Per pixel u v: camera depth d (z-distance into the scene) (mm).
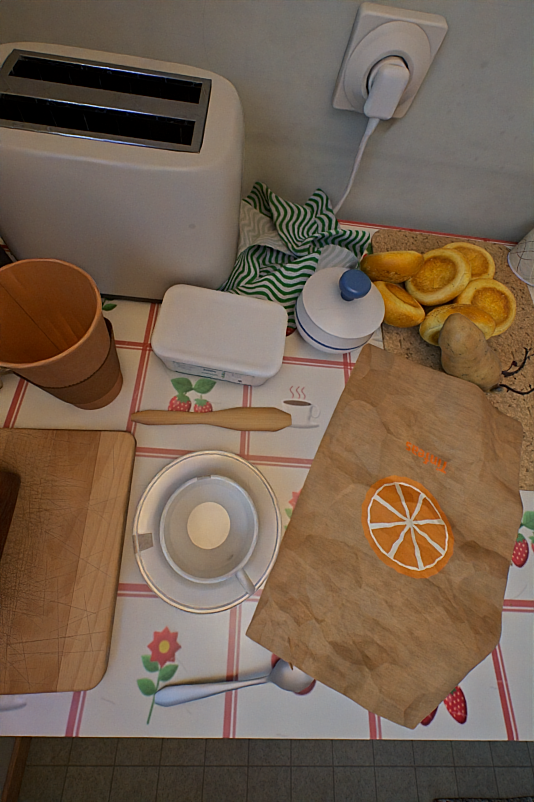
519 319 479
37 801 745
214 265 369
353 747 836
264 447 372
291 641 299
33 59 308
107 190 283
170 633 297
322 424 390
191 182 279
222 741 815
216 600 299
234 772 796
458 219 541
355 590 322
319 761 820
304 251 448
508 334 466
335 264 441
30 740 775
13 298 275
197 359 342
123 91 328
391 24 320
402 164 464
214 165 278
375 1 322
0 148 261
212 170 278
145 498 325
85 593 290
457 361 377
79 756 779
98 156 265
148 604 304
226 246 355
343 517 350
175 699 277
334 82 383
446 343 367
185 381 393
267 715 282
